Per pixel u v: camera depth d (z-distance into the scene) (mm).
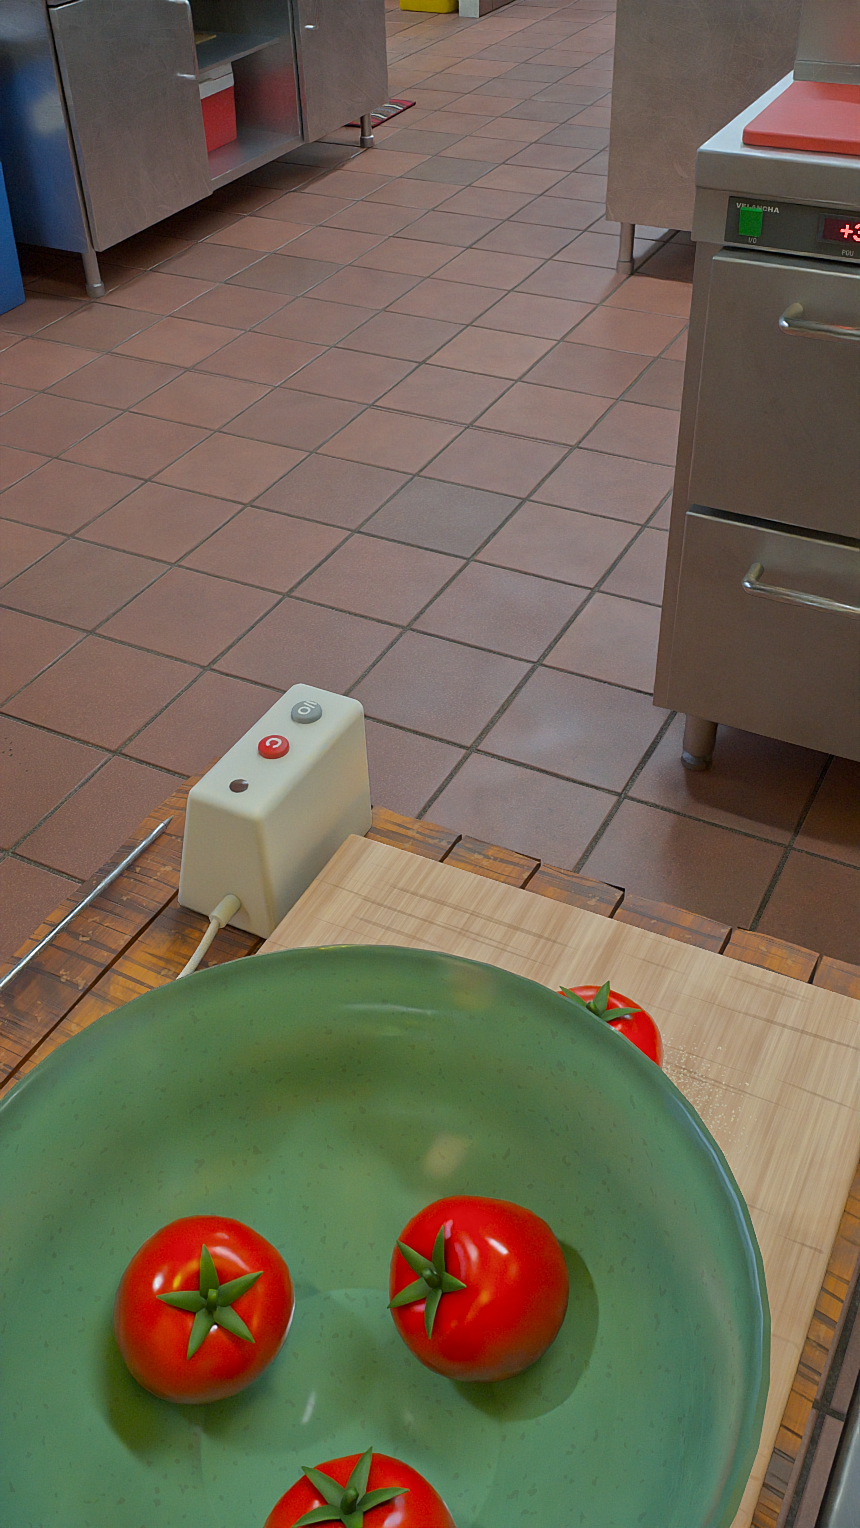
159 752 2105
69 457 2894
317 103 4156
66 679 2265
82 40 3228
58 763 2094
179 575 2507
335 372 3182
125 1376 378
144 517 2681
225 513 2681
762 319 1483
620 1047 370
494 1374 363
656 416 2942
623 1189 381
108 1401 372
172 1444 373
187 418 3020
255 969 399
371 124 4764
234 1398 387
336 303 3523
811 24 1579
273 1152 421
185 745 2117
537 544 2546
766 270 1450
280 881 556
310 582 2473
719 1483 287
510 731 2114
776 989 506
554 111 4857
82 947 578
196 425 2993
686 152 3320
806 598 1604
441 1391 386
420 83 5233
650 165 3380
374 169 4399
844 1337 1351
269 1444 376
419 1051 413
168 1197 407
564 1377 375
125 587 2483
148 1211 404
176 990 392
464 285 3581
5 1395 351
